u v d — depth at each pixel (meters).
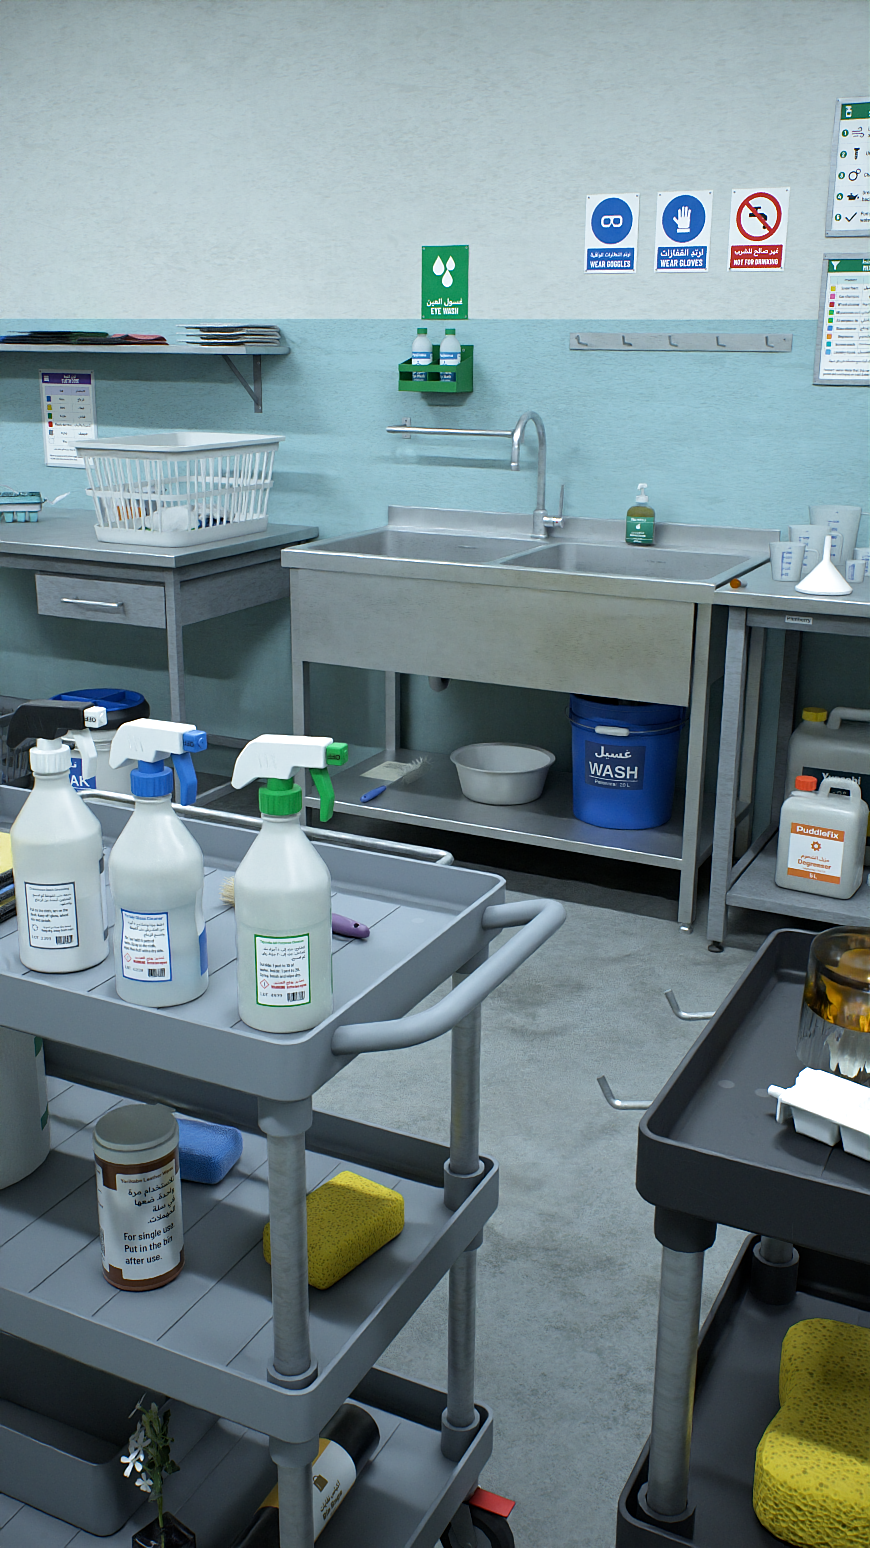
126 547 3.980
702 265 3.755
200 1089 1.778
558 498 4.106
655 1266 2.316
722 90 3.625
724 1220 1.002
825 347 3.673
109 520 4.028
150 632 4.890
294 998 1.245
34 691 5.197
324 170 4.163
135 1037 1.212
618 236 3.833
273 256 4.309
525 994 3.280
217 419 4.547
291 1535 1.318
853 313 3.621
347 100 4.076
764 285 3.703
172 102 4.325
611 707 3.674
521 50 3.822
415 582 3.686
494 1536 1.696
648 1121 1.035
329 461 4.407
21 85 4.547
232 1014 1.291
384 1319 1.364
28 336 4.548
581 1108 2.793
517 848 4.229
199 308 4.471
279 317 4.354
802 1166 1.059
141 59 4.334
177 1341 1.374
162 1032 1.196
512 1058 2.986
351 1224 1.475
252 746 1.215
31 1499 1.602
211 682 4.830
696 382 3.845
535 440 4.091
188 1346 1.367
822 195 3.585
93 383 4.720
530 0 3.778
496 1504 1.697
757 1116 1.128
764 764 4.040
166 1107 1.469
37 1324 1.371
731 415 3.827
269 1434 1.267
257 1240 1.527
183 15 4.234
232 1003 1.312
